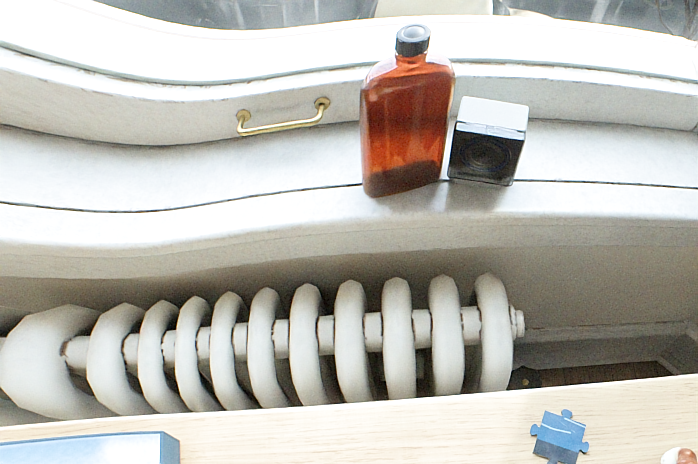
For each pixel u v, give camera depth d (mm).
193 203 471
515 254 792
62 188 423
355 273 735
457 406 430
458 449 419
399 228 579
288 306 766
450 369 662
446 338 655
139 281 556
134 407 515
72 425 301
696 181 718
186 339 524
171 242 450
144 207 446
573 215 638
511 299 931
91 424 305
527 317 1016
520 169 632
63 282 521
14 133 429
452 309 668
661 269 935
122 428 312
